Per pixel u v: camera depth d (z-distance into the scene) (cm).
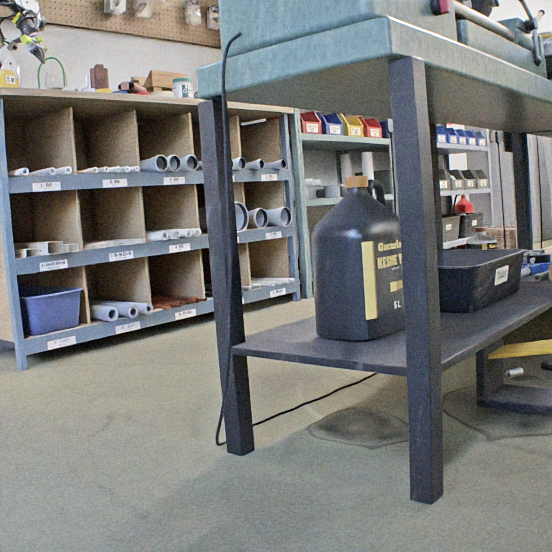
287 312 276.7
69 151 218.1
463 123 214.2
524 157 268.9
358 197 116.6
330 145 353.3
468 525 85.6
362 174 400.1
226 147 107.1
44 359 214.8
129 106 238.4
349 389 157.8
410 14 99.4
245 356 120.1
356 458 114.4
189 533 90.5
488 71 113.7
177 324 266.9
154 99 234.6
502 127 233.9
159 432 135.9
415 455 94.1
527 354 128.0
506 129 242.6
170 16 291.1
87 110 237.1
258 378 174.6
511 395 134.5
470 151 480.3
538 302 135.0
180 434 134.0
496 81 116.6
